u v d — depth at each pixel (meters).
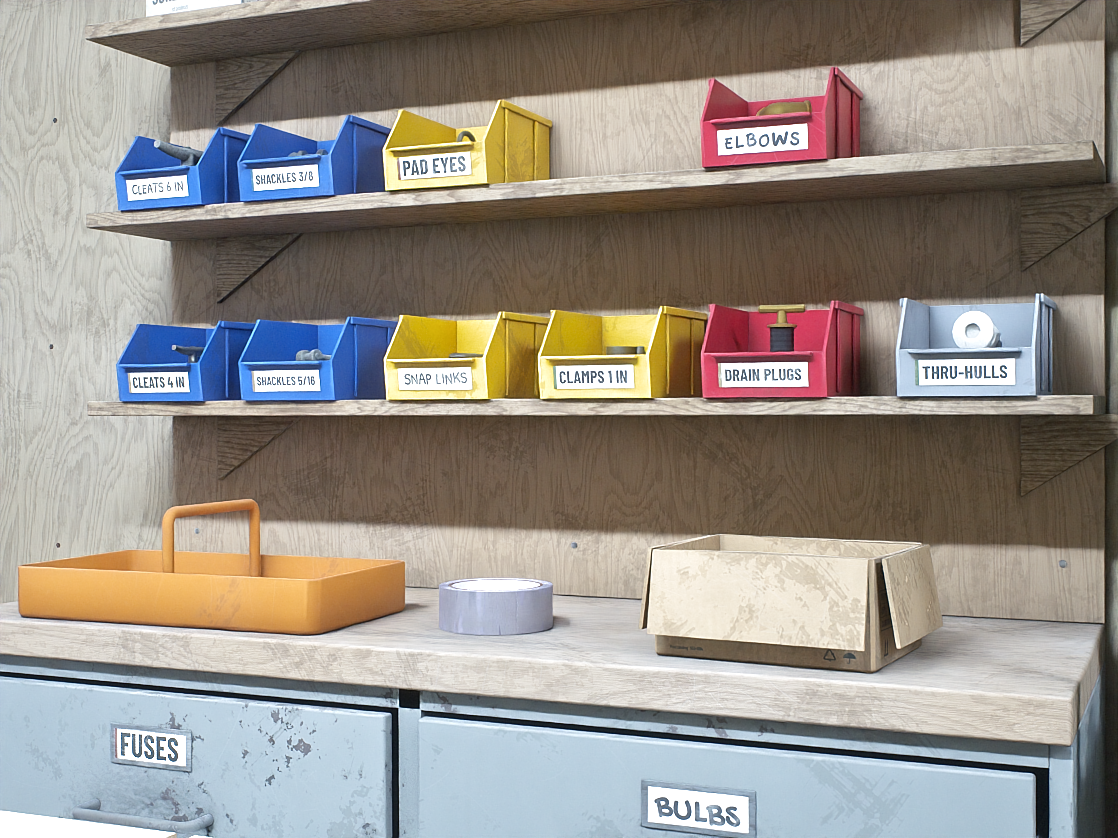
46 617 1.524
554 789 1.267
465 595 1.412
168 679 1.455
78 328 2.012
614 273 1.671
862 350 1.557
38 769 1.504
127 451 1.980
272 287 1.862
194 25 1.713
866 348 1.555
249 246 1.865
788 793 1.183
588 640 1.376
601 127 1.676
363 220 1.717
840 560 1.200
